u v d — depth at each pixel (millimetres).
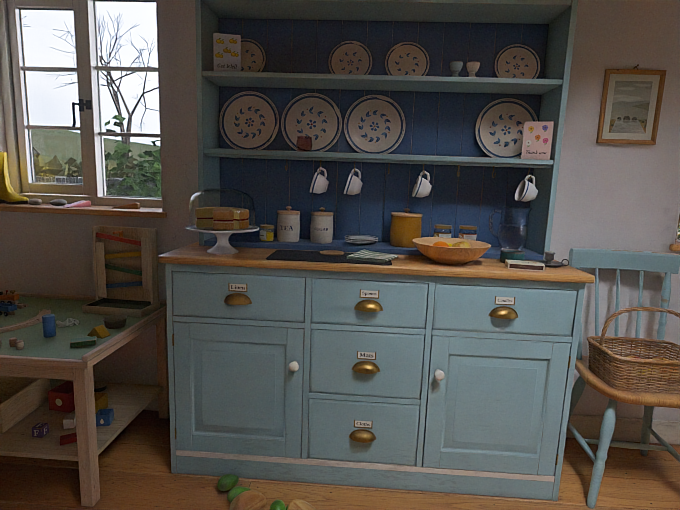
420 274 1528
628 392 1585
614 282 1973
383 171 1940
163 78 1944
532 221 1894
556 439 1616
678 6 1782
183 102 1955
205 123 1788
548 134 1710
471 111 1879
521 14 1718
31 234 2095
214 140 1902
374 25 1847
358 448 1668
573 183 1914
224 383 1659
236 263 1559
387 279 1558
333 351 1612
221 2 1709
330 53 1857
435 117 1891
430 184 1937
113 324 1714
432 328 1580
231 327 1620
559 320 1545
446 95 1874
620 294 1980
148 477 1704
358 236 1946
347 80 1724
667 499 1688
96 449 1545
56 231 2085
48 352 1477
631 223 1927
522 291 1536
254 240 1889
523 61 1823
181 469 1726
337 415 1651
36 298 2098
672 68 1819
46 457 1559
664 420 2051
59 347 1523
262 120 1919
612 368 1611
